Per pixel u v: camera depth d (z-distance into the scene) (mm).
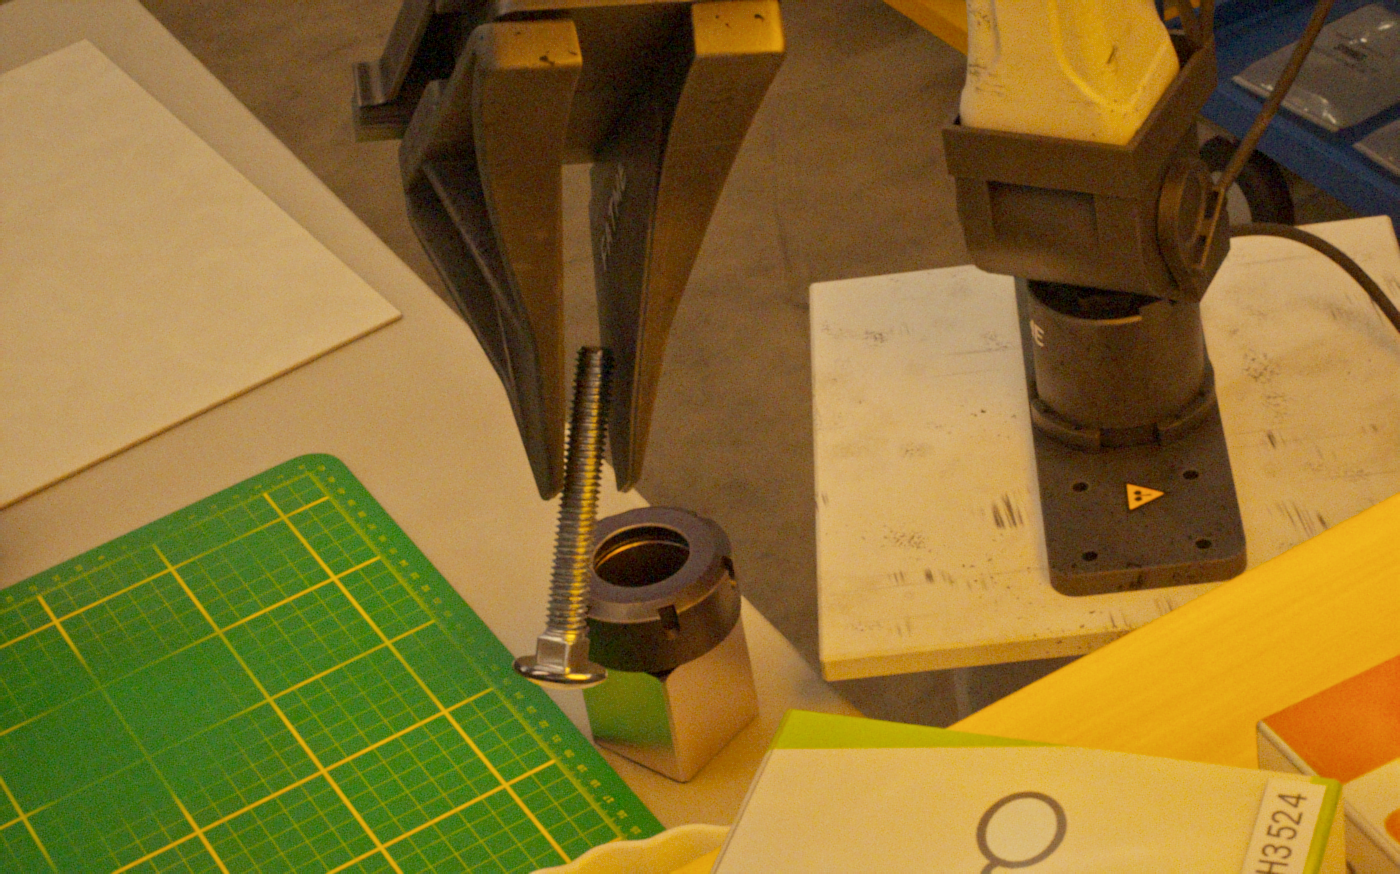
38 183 1506
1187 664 579
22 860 1119
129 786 1142
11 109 1570
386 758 1132
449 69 710
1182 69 1061
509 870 1076
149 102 1554
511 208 660
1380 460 1136
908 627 1103
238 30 3542
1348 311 1212
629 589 1064
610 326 710
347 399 1325
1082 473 1141
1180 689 573
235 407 1333
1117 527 1113
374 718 1151
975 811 467
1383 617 581
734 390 2836
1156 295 1084
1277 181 2786
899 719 2450
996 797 469
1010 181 1064
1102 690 576
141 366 1364
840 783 477
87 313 1405
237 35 3533
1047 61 1027
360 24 3508
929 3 3022
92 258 1443
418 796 1113
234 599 1221
